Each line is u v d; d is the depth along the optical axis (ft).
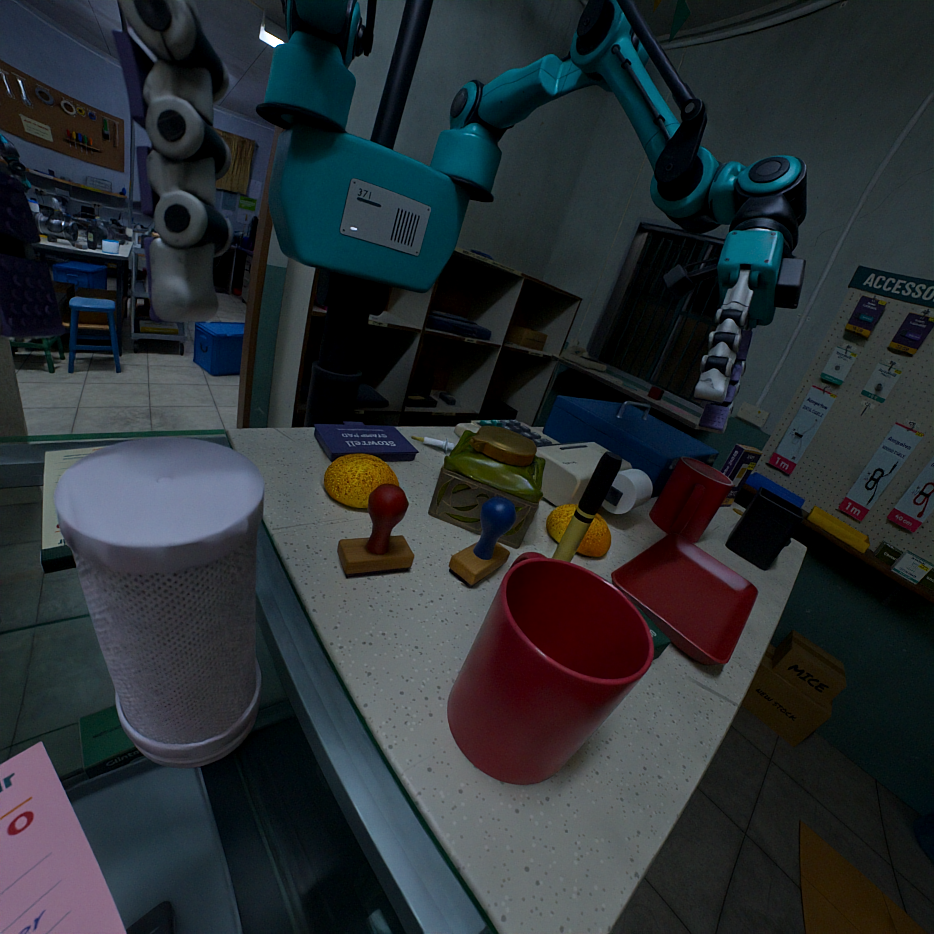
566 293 6.829
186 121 0.276
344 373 2.979
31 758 0.433
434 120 4.926
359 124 4.428
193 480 0.407
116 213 15.267
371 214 2.305
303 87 1.749
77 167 13.656
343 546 0.975
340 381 2.956
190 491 0.390
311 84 1.753
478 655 0.635
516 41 4.860
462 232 6.191
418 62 4.359
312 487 1.255
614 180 6.428
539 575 0.737
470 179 2.523
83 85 12.737
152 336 9.095
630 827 0.608
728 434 5.573
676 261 6.047
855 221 4.072
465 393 7.307
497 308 6.557
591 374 6.298
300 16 1.608
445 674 0.808
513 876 0.504
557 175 6.640
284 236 2.371
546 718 0.544
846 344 4.289
